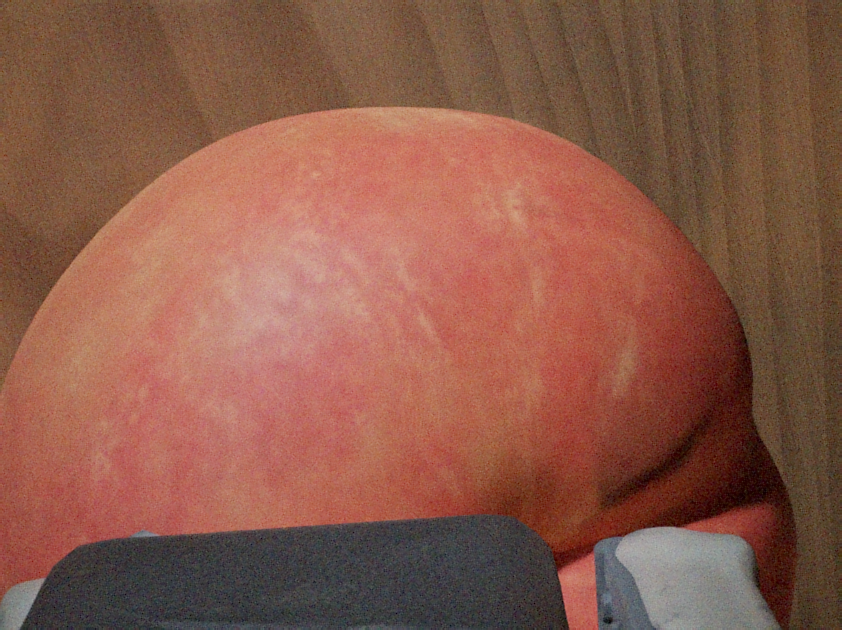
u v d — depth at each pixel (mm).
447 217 228
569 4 304
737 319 247
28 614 104
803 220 322
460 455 222
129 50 280
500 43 300
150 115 282
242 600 100
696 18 312
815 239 323
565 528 229
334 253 225
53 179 278
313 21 290
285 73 289
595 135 307
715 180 316
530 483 225
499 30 300
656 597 193
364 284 224
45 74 277
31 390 239
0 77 274
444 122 243
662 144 312
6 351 279
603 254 231
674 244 240
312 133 241
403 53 295
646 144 311
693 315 235
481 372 223
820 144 322
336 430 219
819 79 321
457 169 233
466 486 222
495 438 223
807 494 328
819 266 324
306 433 219
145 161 283
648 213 240
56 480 232
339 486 219
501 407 223
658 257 235
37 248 279
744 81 316
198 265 229
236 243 228
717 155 315
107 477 226
